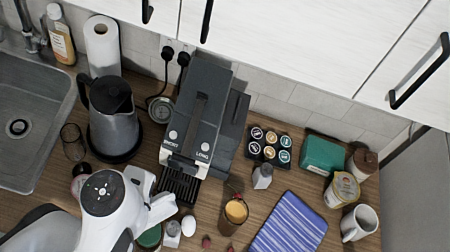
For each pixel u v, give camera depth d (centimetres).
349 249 112.8
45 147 109.7
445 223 93.8
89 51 108.2
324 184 122.1
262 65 65.3
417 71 58.1
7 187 101.9
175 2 59.0
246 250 106.6
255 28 59.2
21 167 122.8
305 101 119.9
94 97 95.8
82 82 103.2
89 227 52.6
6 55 123.9
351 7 52.1
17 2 108.6
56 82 128.7
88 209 52.4
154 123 120.9
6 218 98.5
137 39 116.3
